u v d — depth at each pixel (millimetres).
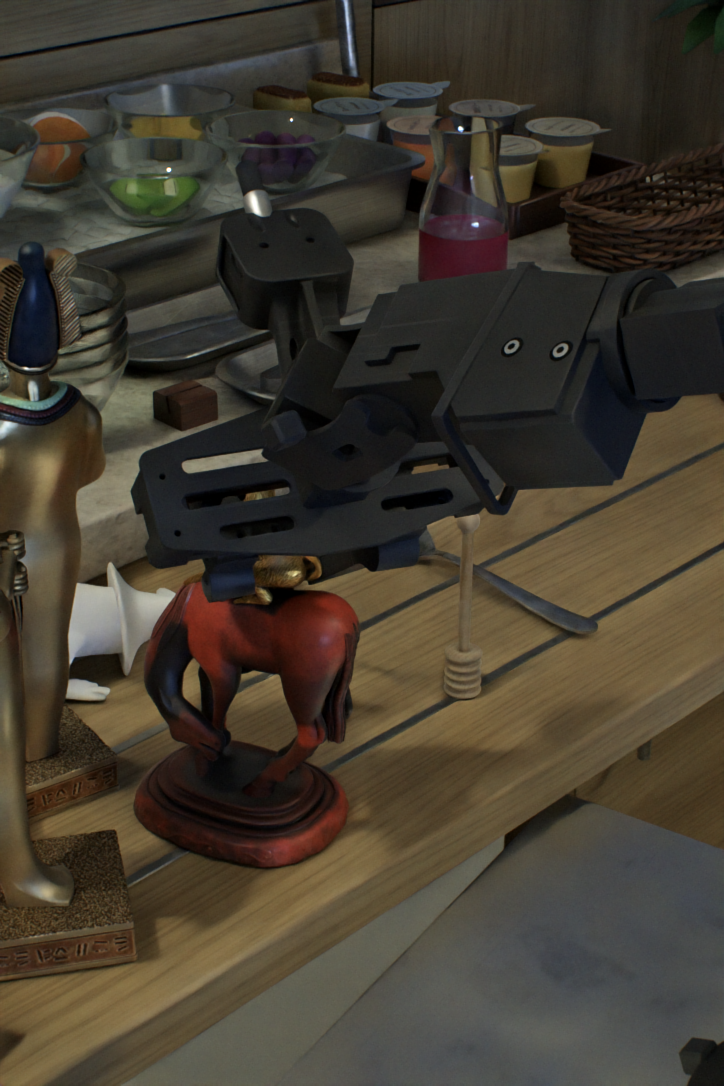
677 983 855
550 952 873
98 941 797
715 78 2553
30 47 1718
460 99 2181
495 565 1142
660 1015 835
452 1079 797
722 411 1363
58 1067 749
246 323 744
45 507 830
